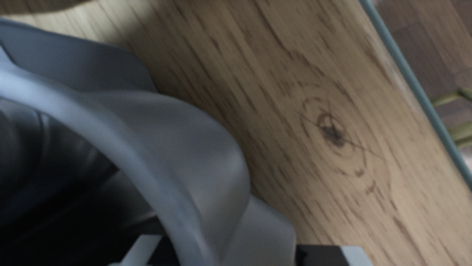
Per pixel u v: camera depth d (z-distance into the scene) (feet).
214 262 0.223
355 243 0.517
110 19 0.545
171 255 0.267
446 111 2.822
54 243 0.488
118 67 0.385
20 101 0.222
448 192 0.459
